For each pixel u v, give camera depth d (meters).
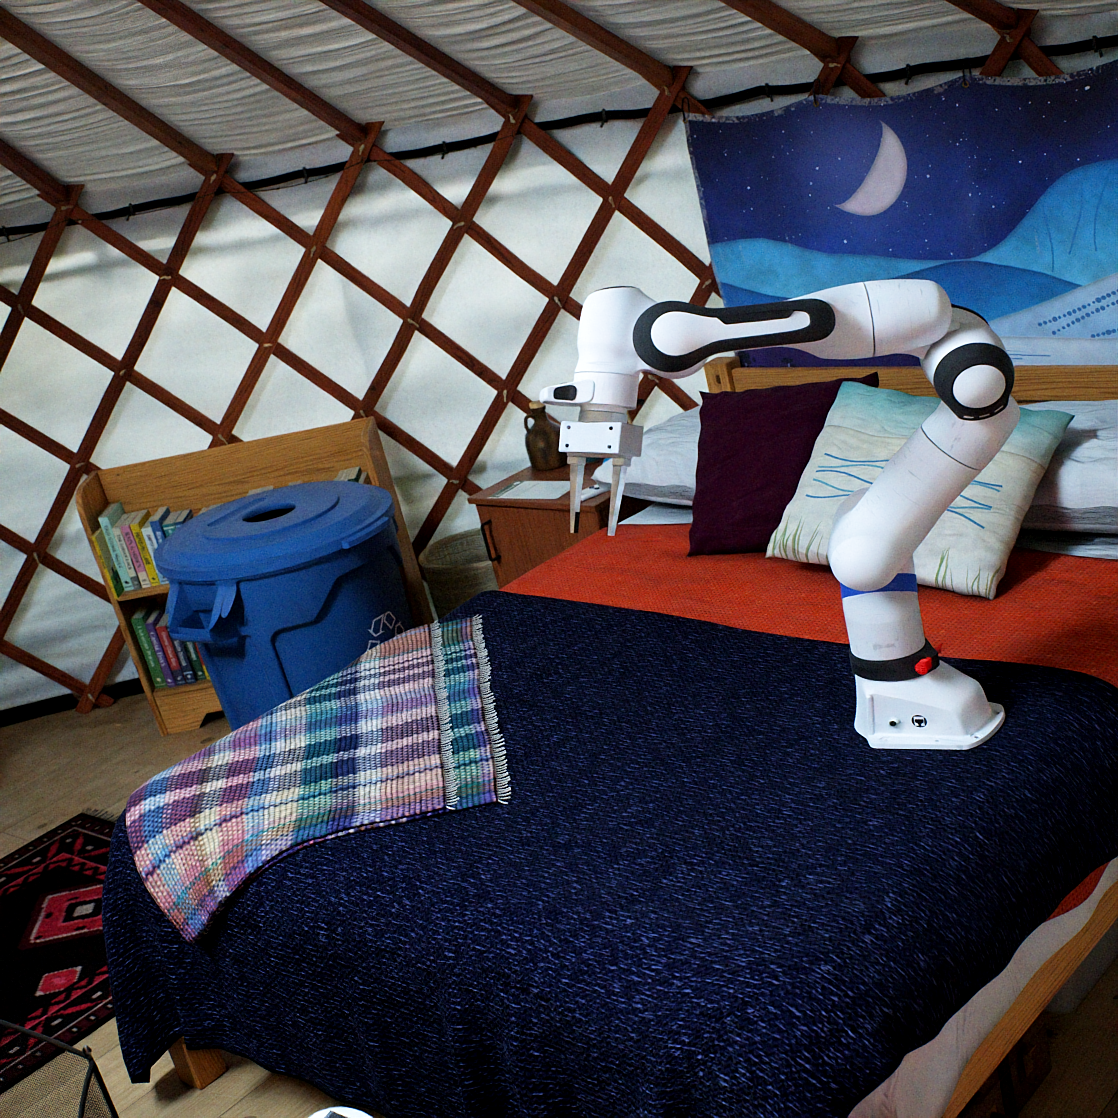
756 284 3.957
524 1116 2.281
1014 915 2.203
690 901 2.209
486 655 3.170
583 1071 2.204
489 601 3.434
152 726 4.776
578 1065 2.205
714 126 3.862
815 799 2.396
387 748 2.842
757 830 2.347
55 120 3.940
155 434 4.721
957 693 2.466
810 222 3.801
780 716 2.670
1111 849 2.364
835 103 3.634
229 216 4.465
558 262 4.309
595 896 2.270
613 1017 2.129
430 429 4.620
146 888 2.814
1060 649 2.704
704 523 3.437
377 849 2.529
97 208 4.484
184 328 4.604
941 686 2.469
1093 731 2.468
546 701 2.913
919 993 2.045
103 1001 3.403
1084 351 3.514
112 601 4.530
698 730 2.683
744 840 2.329
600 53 3.795
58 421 4.705
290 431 4.695
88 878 3.945
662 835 2.389
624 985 2.127
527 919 2.274
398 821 2.585
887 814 2.315
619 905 2.236
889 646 2.463
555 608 3.318
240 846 2.653
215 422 4.672
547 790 2.594
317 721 3.015
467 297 4.428
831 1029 1.972
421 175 4.313
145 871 2.781
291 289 4.472
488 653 3.178
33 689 4.979
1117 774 2.439
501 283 4.382
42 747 4.797
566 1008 2.182
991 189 3.461
